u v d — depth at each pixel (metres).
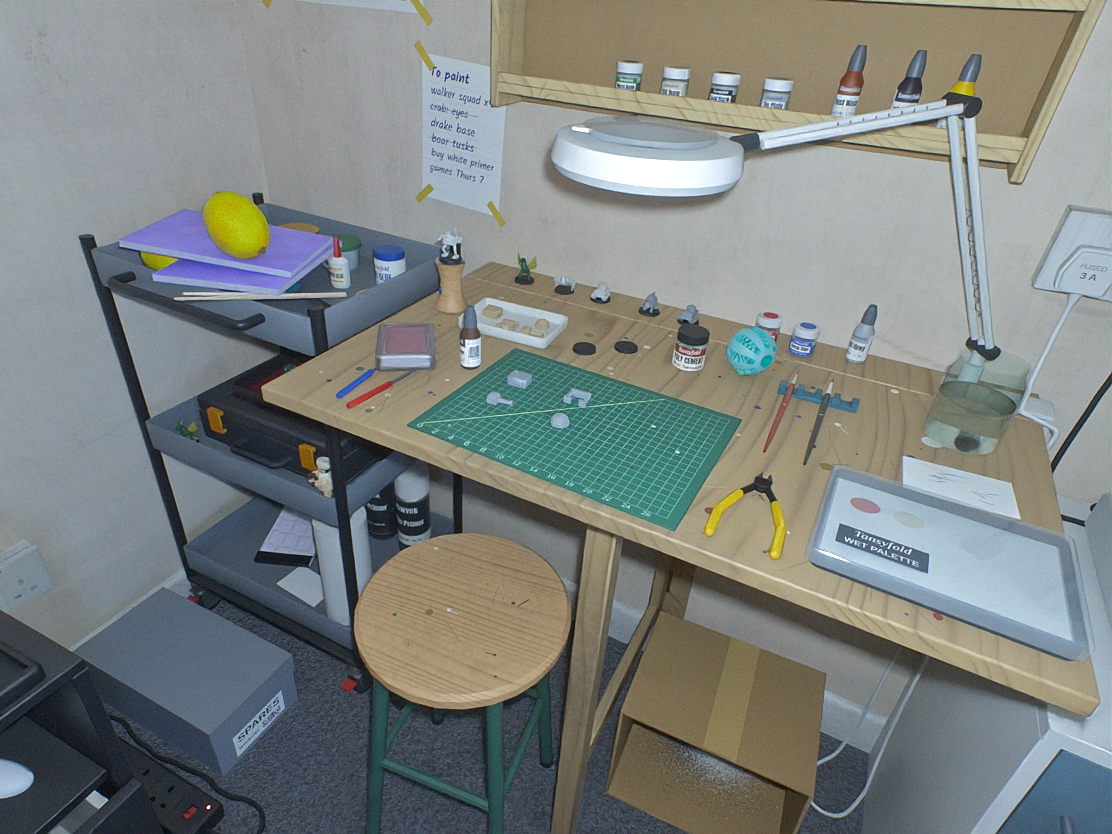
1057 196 0.775
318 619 1.207
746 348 0.830
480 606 0.891
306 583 1.318
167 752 1.173
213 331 1.292
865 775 1.219
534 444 0.702
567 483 0.651
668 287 1.029
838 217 0.881
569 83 0.883
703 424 0.756
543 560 0.968
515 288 1.059
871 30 0.776
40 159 0.962
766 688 1.092
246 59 1.191
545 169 1.032
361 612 0.871
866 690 1.210
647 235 1.006
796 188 0.888
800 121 0.785
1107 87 0.719
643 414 0.765
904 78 0.752
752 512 0.638
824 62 0.808
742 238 0.947
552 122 0.994
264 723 1.199
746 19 0.824
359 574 1.195
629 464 0.684
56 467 1.107
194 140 1.150
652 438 0.726
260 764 1.164
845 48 0.794
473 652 0.830
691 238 0.979
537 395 0.785
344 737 1.211
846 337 0.945
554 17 0.922
